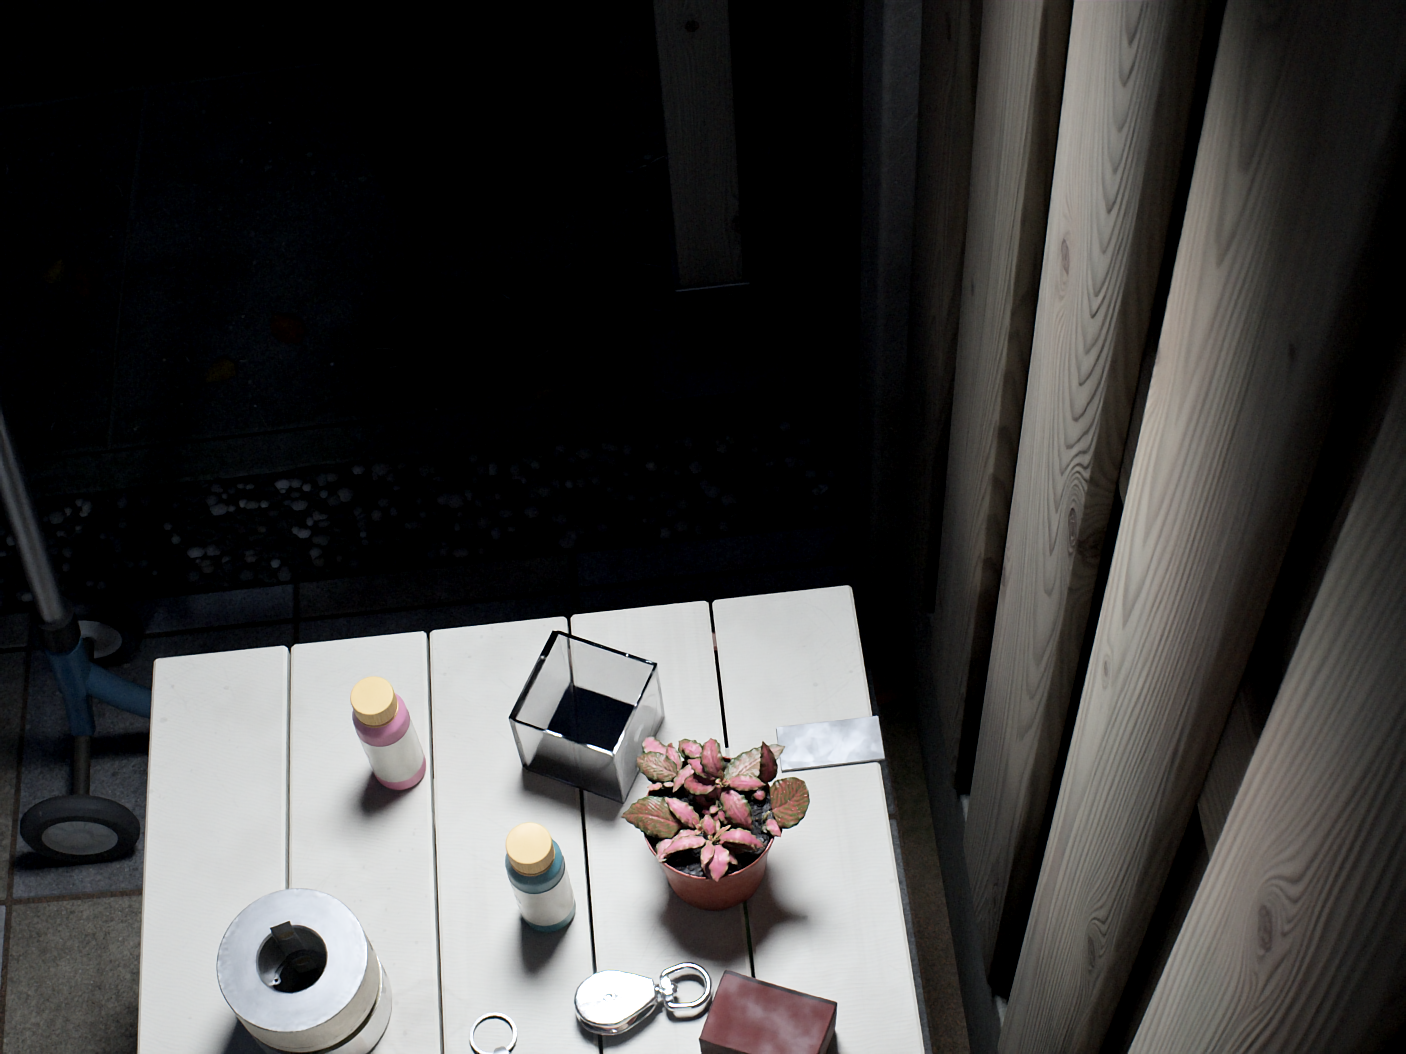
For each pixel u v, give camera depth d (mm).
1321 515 731
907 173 1523
